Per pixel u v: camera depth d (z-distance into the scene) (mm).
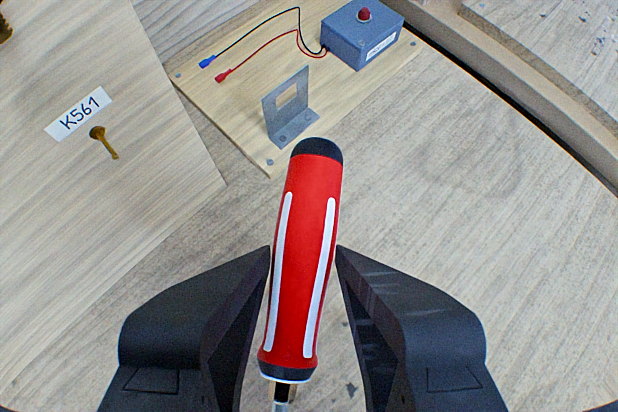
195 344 67
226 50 361
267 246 139
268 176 315
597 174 418
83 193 184
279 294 125
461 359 69
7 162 133
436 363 69
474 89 365
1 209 145
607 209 317
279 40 368
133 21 136
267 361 118
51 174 158
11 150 131
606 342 270
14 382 248
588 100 350
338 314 278
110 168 188
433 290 88
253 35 370
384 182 322
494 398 61
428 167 328
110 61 141
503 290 287
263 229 303
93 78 141
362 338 108
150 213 252
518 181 325
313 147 137
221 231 301
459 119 349
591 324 276
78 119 149
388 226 306
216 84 344
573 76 357
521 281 290
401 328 70
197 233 300
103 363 259
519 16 389
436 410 60
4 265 169
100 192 195
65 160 159
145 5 301
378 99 356
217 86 343
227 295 86
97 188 191
